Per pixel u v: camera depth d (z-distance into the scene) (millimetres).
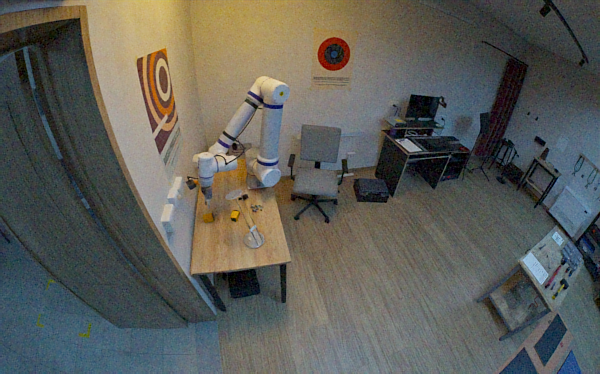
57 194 564
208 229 1489
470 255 2186
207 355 1386
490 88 2981
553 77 2190
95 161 605
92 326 1308
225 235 1461
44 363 770
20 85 304
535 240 2261
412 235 2457
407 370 1308
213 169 1344
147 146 897
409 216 2703
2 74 241
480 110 3250
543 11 734
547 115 2547
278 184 3103
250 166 1714
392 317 1704
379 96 2703
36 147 437
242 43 1971
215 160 1352
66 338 1099
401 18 2079
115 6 489
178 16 1286
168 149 1189
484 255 2167
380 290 1925
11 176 429
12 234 550
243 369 1338
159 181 1016
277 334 1594
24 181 470
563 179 2375
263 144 1501
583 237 1800
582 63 1095
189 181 1322
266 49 2068
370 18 2042
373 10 1985
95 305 1095
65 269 809
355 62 2355
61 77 401
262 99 1424
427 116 2752
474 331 1473
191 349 1404
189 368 1274
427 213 2749
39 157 460
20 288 1218
